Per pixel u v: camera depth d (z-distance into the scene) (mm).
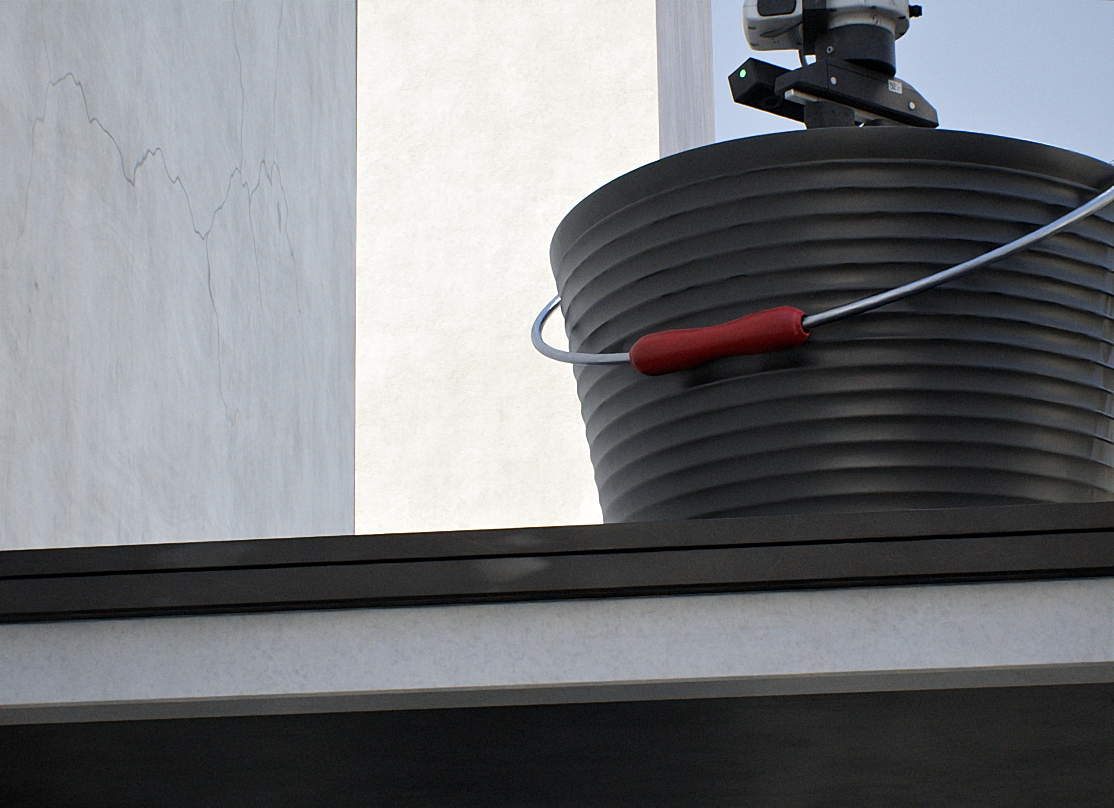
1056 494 1478
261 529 3704
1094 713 1575
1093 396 1500
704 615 1298
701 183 1503
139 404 3054
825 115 2330
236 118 3654
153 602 1318
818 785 1773
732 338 1466
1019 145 1487
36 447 2648
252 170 3745
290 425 3940
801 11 2363
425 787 1759
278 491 3835
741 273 1487
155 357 3139
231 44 3641
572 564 1301
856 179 1476
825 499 1459
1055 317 1488
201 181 3421
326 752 1648
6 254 2575
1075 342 1494
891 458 1457
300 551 1316
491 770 1709
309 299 4130
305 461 4043
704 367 1495
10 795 1763
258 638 1318
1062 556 1277
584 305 1574
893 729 1609
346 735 1601
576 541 1303
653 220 1521
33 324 2656
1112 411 1511
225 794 1771
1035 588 1285
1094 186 1510
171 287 3232
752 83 2381
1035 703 1547
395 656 1309
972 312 1471
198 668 1318
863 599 1292
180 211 3296
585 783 1754
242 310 3640
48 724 1560
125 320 3008
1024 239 1461
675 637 1297
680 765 1703
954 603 1287
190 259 3339
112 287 2958
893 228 1472
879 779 1757
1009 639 1280
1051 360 1484
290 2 4077
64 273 2772
